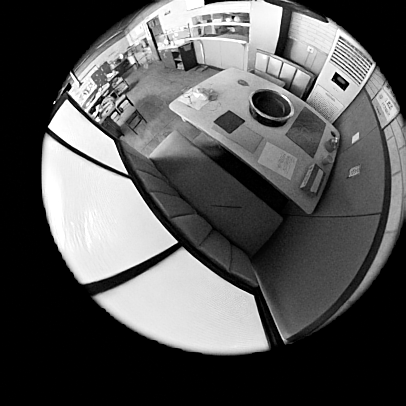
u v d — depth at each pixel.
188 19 0.926
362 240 0.161
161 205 0.530
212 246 0.527
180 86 2.097
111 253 0.130
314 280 0.235
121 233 0.212
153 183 0.640
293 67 0.932
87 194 0.170
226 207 0.929
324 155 0.722
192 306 0.151
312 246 0.424
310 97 1.174
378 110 0.213
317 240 0.423
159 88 2.165
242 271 0.454
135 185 0.509
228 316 0.157
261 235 0.853
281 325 0.111
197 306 0.159
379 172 0.206
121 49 2.072
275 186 0.686
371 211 0.188
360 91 0.478
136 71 3.010
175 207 0.624
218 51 1.688
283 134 0.778
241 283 0.384
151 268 0.198
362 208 0.251
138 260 0.188
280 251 0.645
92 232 0.118
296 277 0.334
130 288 0.093
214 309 0.172
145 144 1.681
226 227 0.887
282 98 0.778
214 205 0.937
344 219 0.335
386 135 0.162
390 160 0.132
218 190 0.972
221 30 2.235
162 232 0.405
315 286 0.202
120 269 0.117
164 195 0.641
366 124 0.384
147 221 0.380
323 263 0.272
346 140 0.660
